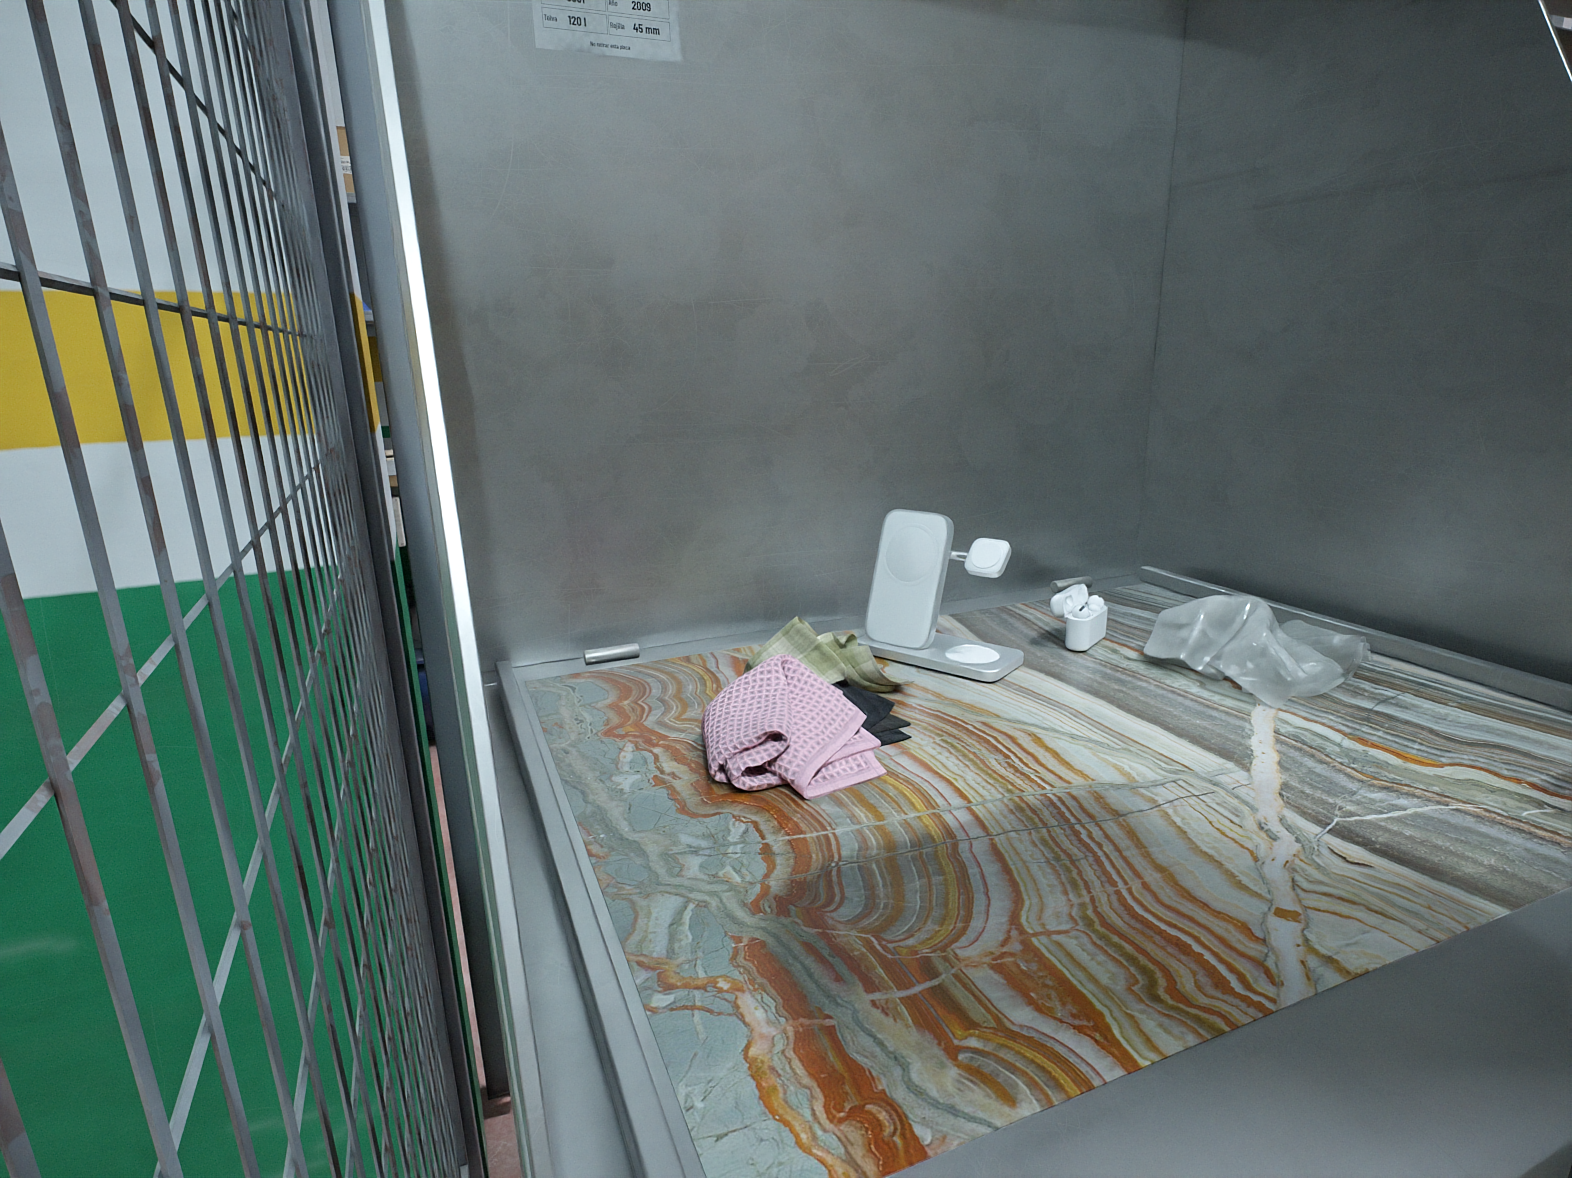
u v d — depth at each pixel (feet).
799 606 2.986
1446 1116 1.031
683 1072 1.114
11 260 2.731
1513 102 2.173
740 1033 1.176
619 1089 1.030
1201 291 3.086
